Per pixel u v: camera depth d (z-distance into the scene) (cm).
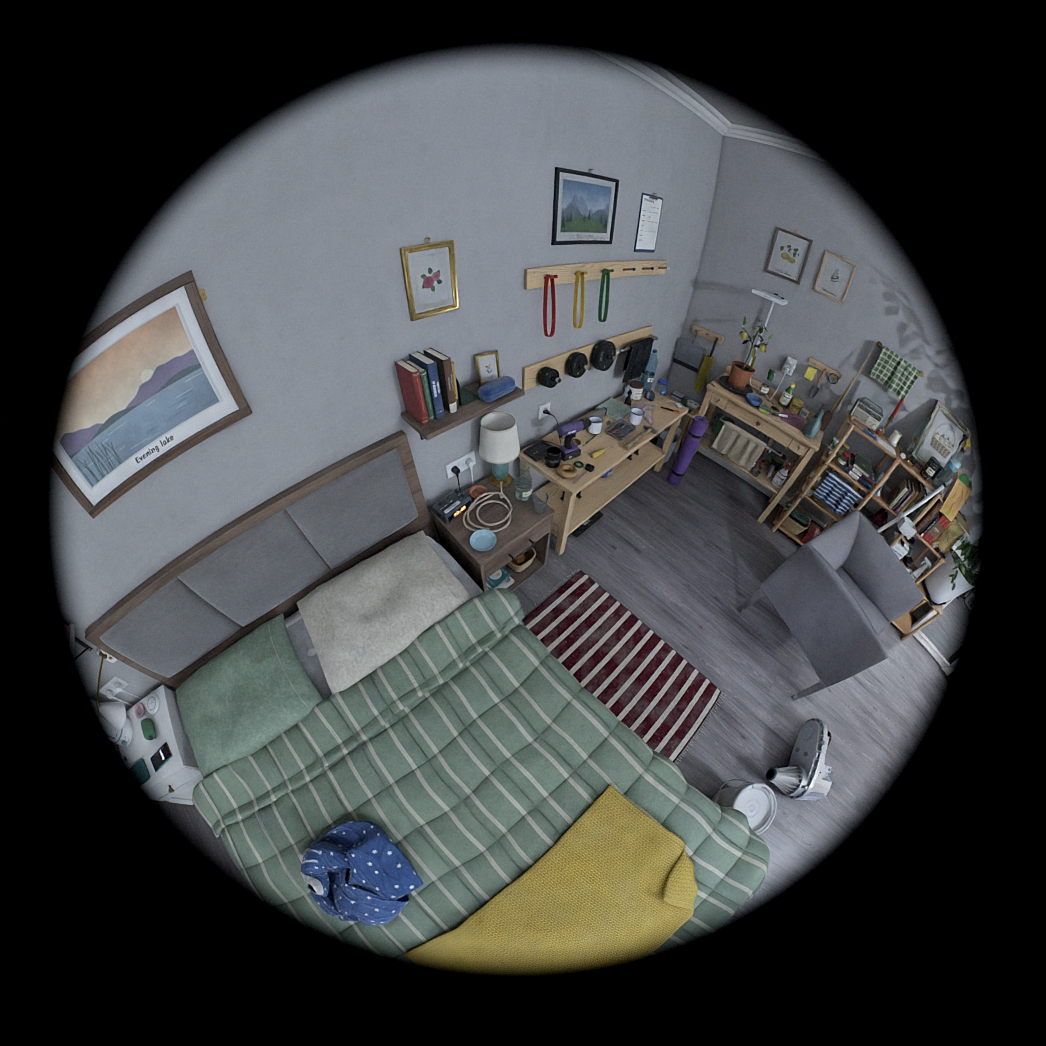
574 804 80.8
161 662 83.9
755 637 169.5
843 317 138.4
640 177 114.0
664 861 64.9
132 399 51.4
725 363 224.3
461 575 138.6
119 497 57.9
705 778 122.0
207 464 77.9
